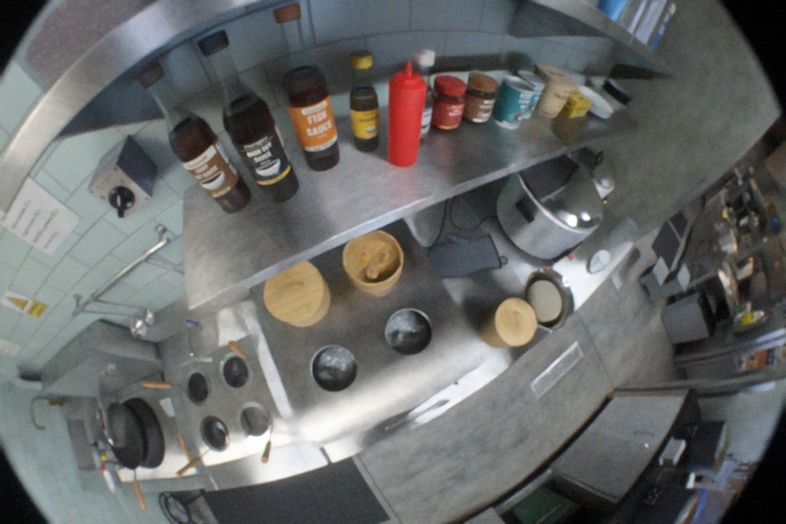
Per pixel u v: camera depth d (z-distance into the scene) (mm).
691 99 322
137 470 544
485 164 429
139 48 58
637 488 414
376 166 422
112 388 687
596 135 518
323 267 651
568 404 1388
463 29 378
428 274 642
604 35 213
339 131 467
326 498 1166
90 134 182
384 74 435
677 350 1385
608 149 899
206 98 298
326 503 1148
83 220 271
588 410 1341
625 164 837
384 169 419
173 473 593
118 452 488
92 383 532
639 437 700
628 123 605
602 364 1487
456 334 578
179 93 257
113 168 209
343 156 434
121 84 137
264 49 281
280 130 446
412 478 1246
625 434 823
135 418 594
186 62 222
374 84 449
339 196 395
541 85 414
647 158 694
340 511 1123
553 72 437
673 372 1316
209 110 320
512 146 457
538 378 1495
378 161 427
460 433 1374
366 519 1096
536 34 346
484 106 427
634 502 377
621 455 703
